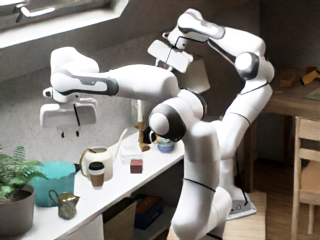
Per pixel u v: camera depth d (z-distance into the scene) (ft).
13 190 6.780
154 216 9.252
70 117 6.896
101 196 7.838
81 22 8.014
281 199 12.710
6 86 7.560
